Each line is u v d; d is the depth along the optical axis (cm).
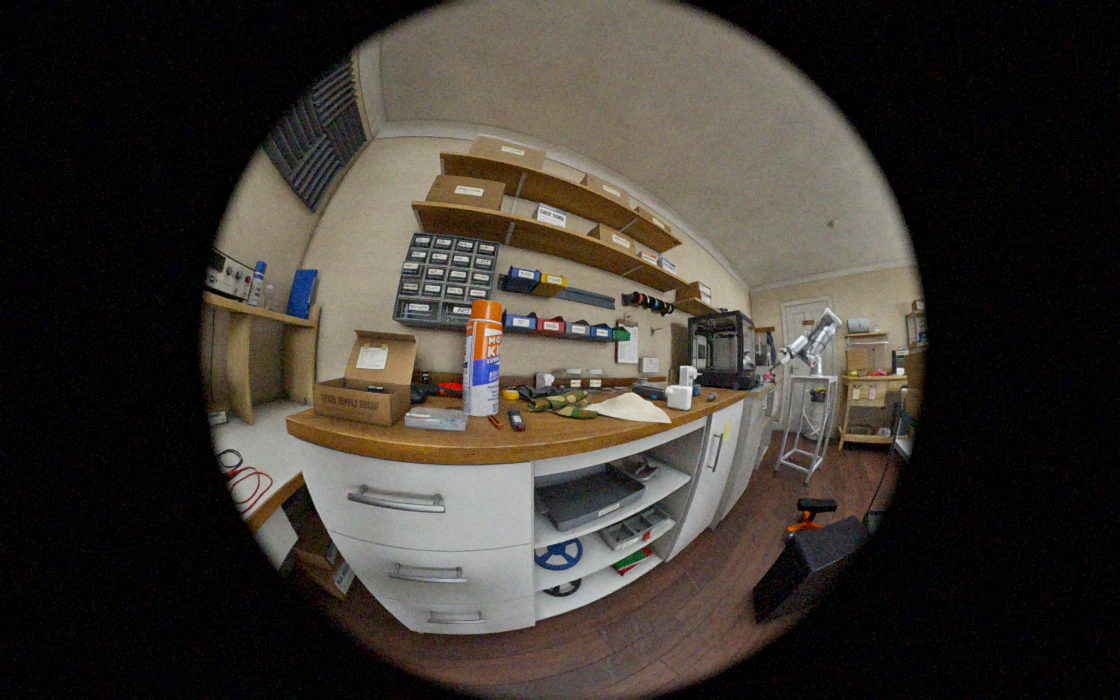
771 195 71.8
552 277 71.2
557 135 78.5
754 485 88.8
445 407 38.8
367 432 18.1
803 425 136.1
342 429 15.7
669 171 93.6
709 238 156.4
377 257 56.2
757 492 79.5
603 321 101.0
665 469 60.7
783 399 175.8
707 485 54.6
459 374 70.1
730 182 81.9
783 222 88.7
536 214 71.0
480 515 22.9
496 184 59.8
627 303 108.9
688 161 79.8
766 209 87.5
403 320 50.9
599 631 20.9
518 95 49.1
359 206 48.5
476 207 56.0
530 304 85.1
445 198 52.2
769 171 54.3
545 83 42.7
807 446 102.3
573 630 22.1
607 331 80.4
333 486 12.4
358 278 52.5
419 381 63.1
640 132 68.8
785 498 57.7
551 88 45.9
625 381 103.7
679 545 49.9
